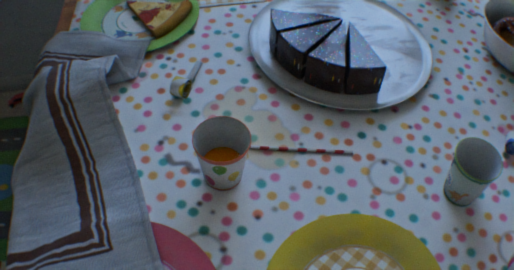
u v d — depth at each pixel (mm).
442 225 603
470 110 746
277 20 764
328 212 613
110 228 564
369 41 829
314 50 719
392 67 787
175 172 645
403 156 678
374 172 658
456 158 576
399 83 762
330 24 764
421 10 929
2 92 1761
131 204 597
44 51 793
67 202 598
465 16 930
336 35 746
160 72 772
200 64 762
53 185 614
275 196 626
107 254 548
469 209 620
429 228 599
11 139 1599
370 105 723
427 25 895
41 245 548
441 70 808
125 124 696
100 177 628
